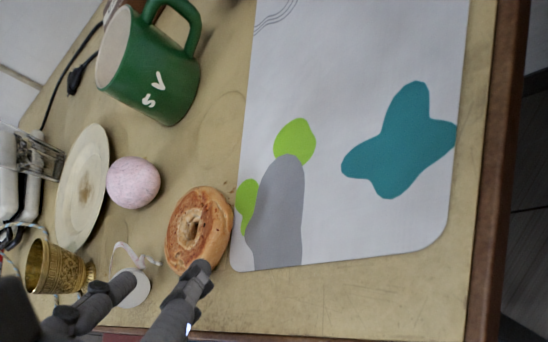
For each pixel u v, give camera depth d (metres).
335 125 0.279
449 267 0.215
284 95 0.320
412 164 0.234
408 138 0.238
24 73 0.884
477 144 0.210
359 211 0.258
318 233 0.282
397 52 0.248
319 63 0.295
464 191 0.213
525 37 0.214
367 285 0.251
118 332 0.510
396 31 0.250
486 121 0.209
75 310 0.216
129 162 0.428
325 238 0.277
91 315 0.222
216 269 0.368
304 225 0.292
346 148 0.270
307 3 0.310
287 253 0.302
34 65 0.853
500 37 0.206
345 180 0.269
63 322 0.208
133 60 0.370
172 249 0.380
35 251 0.574
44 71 0.869
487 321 0.200
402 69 0.245
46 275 0.522
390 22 0.254
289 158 0.309
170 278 0.427
